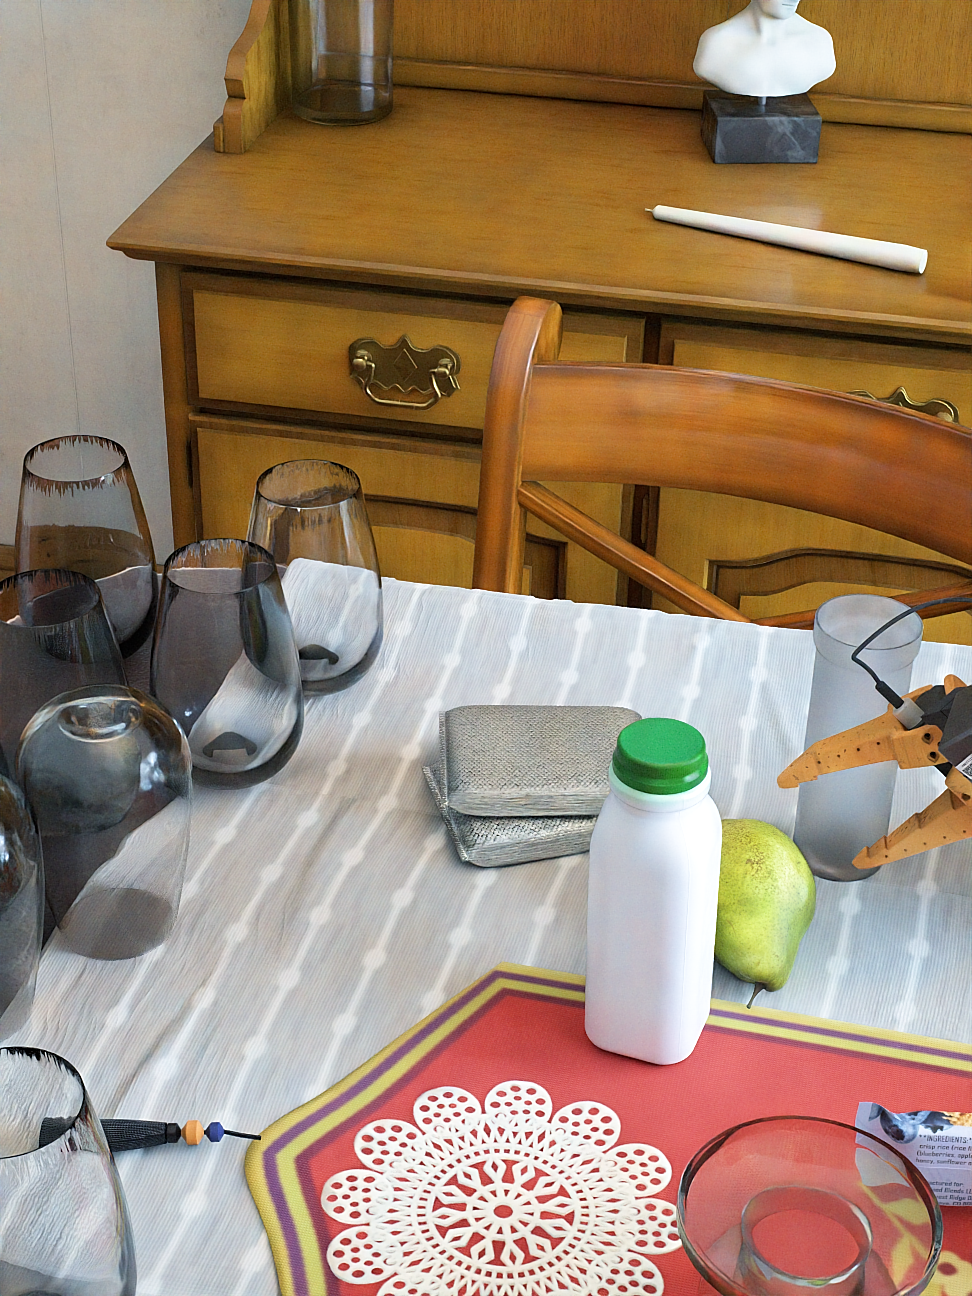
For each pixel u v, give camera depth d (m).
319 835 1.150
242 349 1.886
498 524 1.551
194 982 1.048
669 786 0.924
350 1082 0.990
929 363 1.763
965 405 1.771
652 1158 0.954
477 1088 0.989
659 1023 0.984
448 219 1.888
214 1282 0.891
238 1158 0.950
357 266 1.805
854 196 1.956
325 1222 0.918
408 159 2.016
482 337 1.831
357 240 1.842
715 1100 0.985
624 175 1.991
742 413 1.509
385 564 1.973
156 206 1.901
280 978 1.052
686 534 1.889
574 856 1.139
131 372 2.488
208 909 1.095
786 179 1.990
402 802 1.176
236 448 1.940
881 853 1.043
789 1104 0.984
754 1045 1.016
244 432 1.935
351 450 1.916
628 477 1.541
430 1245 0.908
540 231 1.868
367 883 1.116
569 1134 0.963
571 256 1.821
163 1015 1.028
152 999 1.037
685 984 0.973
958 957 1.075
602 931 0.969
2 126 2.358
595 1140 0.962
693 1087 0.992
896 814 1.176
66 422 2.543
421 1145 0.956
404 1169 0.943
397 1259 0.900
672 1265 0.902
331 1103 0.979
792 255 1.832
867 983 1.057
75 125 2.339
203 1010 1.031
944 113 2.099
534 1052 1.010
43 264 2.438
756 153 2.018
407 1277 0.892
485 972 1.059
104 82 2.306
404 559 1.966
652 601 1.933
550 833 1.127
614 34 2.140
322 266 1.812
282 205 1.909
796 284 1.778
